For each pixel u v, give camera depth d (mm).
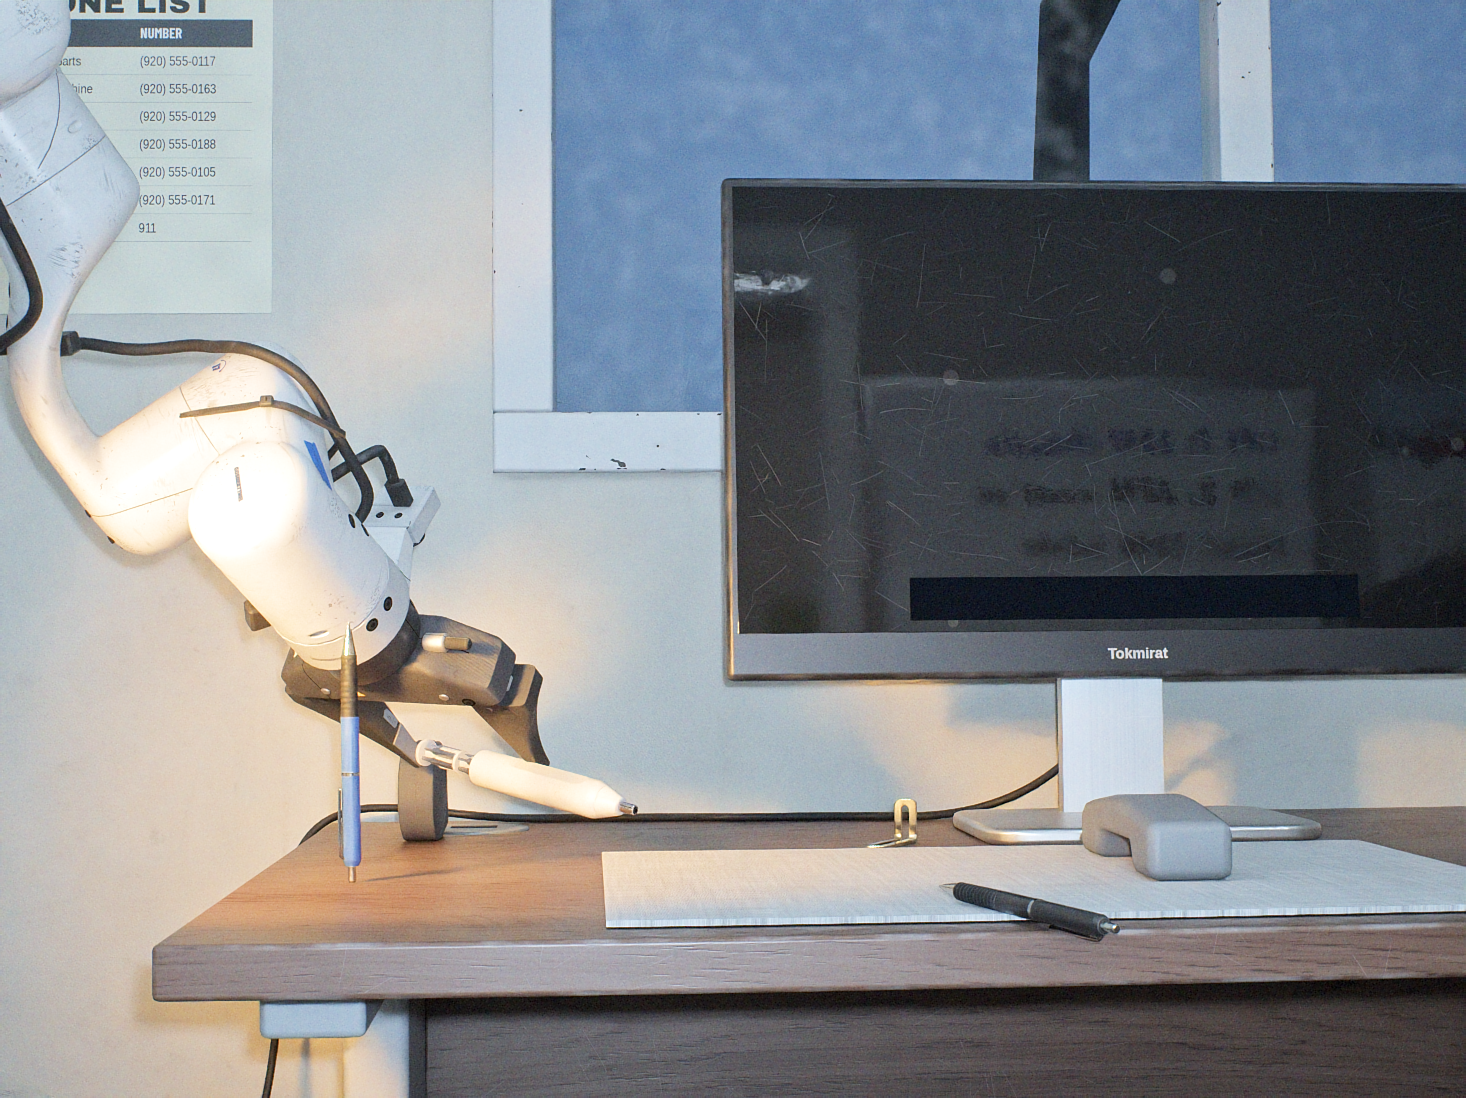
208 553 1230
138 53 1727
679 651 1736
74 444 1254
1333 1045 1579
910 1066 1560
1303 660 1530
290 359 1293
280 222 1730
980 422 1533
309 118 1735
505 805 1722
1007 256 1547
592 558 1734
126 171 1240
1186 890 1150
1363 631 1535
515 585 1730
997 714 1749
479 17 1746
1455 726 1772
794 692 1740
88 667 1706
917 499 1524
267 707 1714
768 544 1515
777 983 1019
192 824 1706
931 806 1743
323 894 1204
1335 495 1543
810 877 1234
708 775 1733
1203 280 1554
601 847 1473
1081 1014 1569
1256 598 1531
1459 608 1540
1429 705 1772
